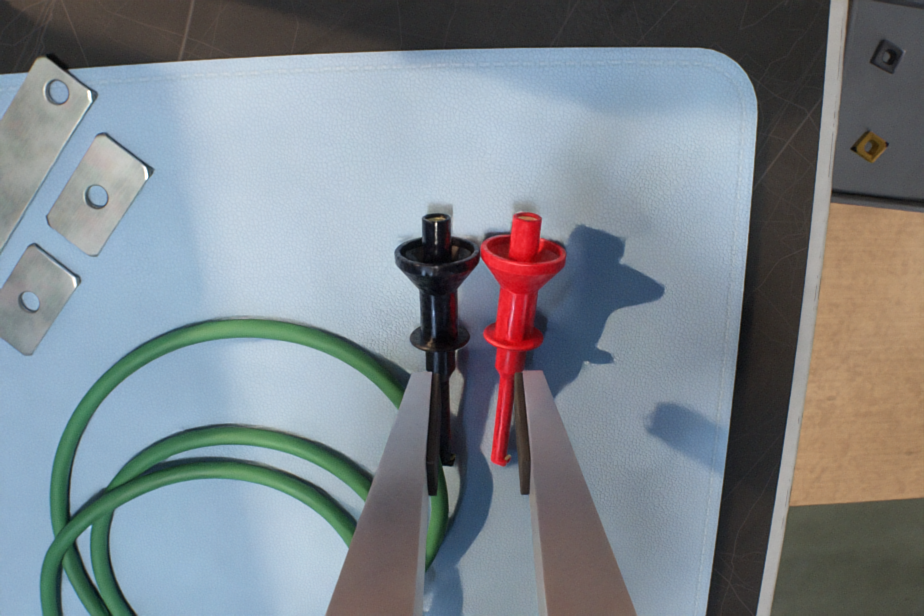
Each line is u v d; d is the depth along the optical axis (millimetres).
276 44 207
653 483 250
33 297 226
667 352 235
